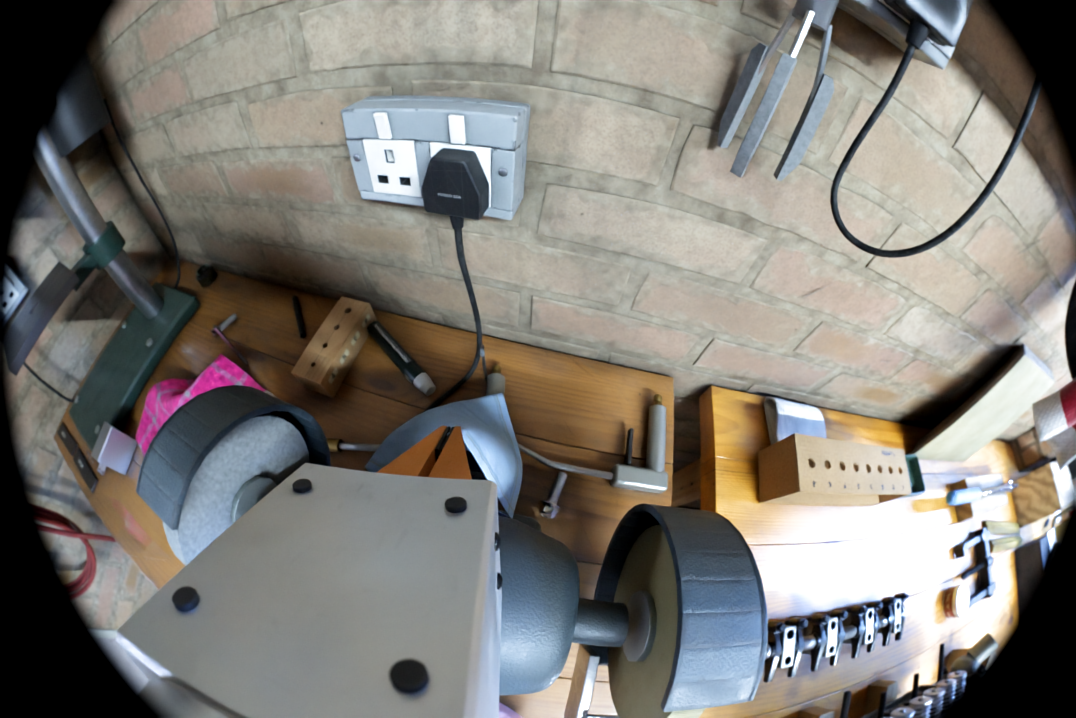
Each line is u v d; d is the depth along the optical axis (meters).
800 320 0.324
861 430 0.418
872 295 0.267
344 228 0.348
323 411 0.354
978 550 0.242
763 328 0.347
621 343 0.421
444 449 0.157
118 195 0.300
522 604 0.135
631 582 0.216
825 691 0.179
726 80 0.172
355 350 0.401
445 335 0.446
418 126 0.203
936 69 0.095
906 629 0.204
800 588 0.273
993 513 0.290
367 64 0.197
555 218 0.295
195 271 0.459
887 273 0.241
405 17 0.167
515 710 0.193
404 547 0.063
